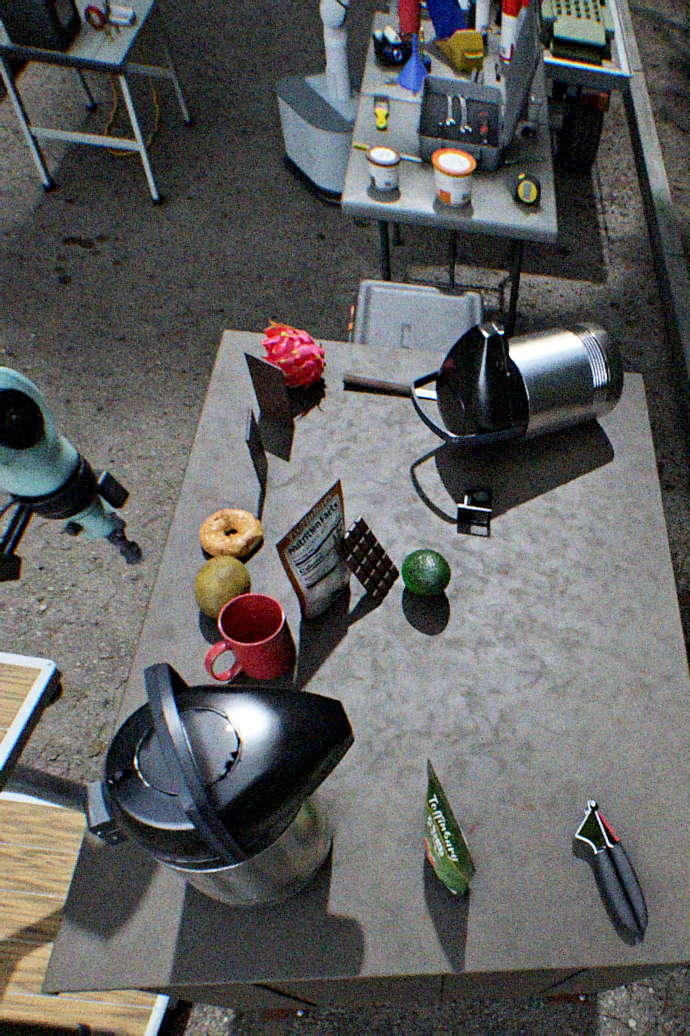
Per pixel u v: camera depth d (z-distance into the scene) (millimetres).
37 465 595
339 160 2950
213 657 894
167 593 1015
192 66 3457
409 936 849
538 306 3005
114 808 584
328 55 2824
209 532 1046
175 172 3027
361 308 1908
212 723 617
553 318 2983
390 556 1111
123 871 831
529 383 1125
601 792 980
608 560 1182
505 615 1095
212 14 3737
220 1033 1562
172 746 548
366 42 3874
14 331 2443
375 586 1053
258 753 615
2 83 3126
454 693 1015
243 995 1080
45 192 2815
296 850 735
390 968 829
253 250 2866
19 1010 1404
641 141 3633
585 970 994
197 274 2740
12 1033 1221
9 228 2686
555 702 1036
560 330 1194
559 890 906
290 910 841
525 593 1121
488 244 3160
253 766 608
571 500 1233
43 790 1333
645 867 940
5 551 621
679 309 2977
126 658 1942
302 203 3073
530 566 1149
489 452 1255
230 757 606
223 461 1146
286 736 632
